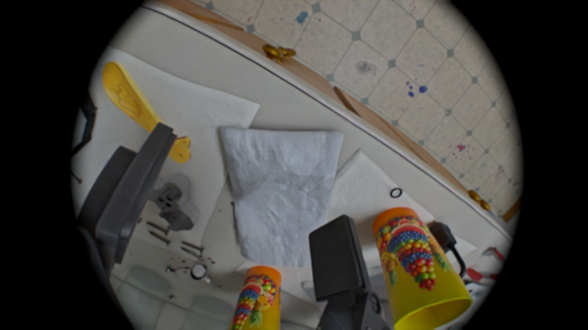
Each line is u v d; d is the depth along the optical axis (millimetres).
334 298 94
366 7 822
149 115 192
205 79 181
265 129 206
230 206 265
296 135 187
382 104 1055
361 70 972
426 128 1110
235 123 202
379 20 847
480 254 307
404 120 1094
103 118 203
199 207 267
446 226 252
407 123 1102
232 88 185
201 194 254
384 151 213
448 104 1028
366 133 203
